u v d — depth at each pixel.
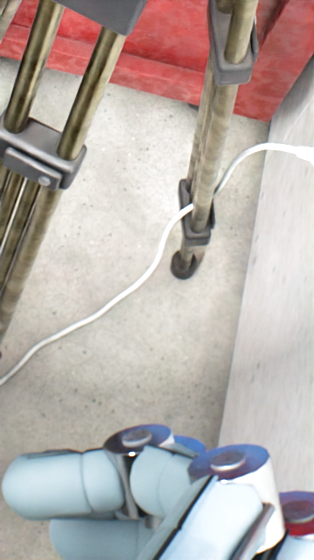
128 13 0.898
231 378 1.695
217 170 1.360
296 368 1.378
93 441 1.641
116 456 0.248
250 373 1.592
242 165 1.858
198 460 0.236
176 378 1.698
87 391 1.671
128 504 0.249
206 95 1.311
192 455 0.244
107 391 1.675
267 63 1.608
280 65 1.606
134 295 1.742
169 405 1.679
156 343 1.716
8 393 1.653
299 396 1.335
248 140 1.878
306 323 1.389
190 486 0.226
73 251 1.758
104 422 1.655
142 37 1.657
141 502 0.244
